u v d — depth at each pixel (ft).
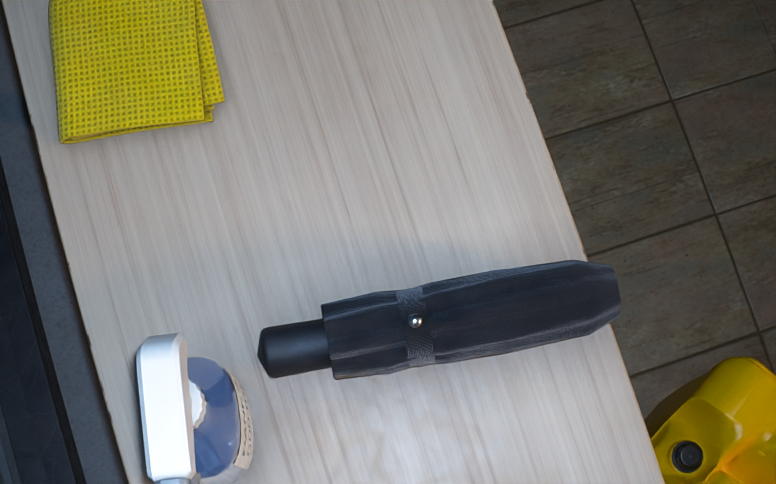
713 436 4.299
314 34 3.294
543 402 3.085
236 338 3.136
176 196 3.214
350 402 3.097
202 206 3.207
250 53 3.288
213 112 3.258
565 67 5.951
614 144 5.869
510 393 3.092
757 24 5.976
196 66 3.241
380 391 3.101
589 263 3.000
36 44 3.311
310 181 3.213
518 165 3.208
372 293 3.019
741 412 4.244
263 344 2.989
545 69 5.951
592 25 5.992
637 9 6.005
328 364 3.008
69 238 3.199
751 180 5.818
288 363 2.988
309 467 3.067
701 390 4.346
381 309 2.963
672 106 5.900
